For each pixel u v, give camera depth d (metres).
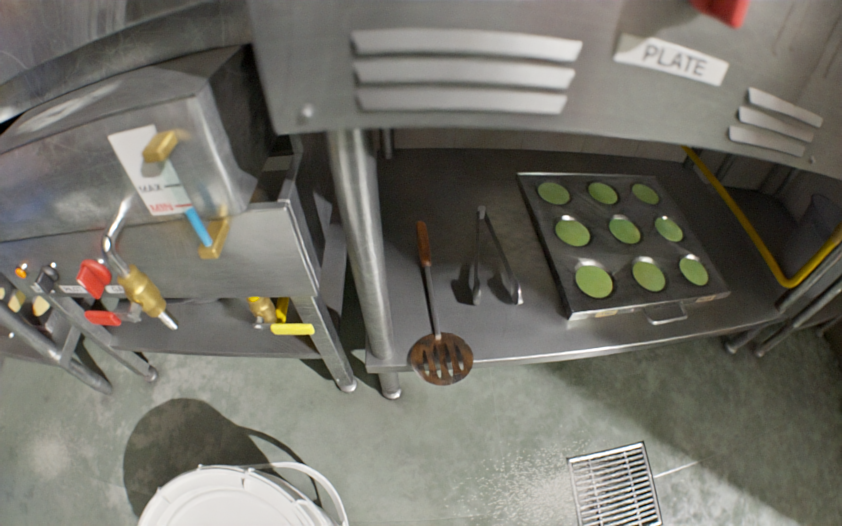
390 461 0.648
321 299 0.487
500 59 0.182
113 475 0.536
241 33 0.250
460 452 0.665
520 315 0.620
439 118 0.210
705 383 0.752
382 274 0.396
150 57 0.244
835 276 0.608
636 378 0.769
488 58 0.181
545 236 0.711
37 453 0.504
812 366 0.757
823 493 0.504
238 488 0.396
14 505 0.396
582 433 0.689
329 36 0.164
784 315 0.627
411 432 0.688
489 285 0.658
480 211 0.752
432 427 0.697
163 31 0.229
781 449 0.612
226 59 0.234
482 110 0.204
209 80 0.211
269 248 0.343
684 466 0.625
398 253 0.697
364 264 0.365
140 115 0.199
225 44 0.254
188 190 0.260
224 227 0.304
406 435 0.684
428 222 0.753
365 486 0.613
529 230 0.752
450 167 0.878
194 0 0.192
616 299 0.624
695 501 0.570
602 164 0.934
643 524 0.569
